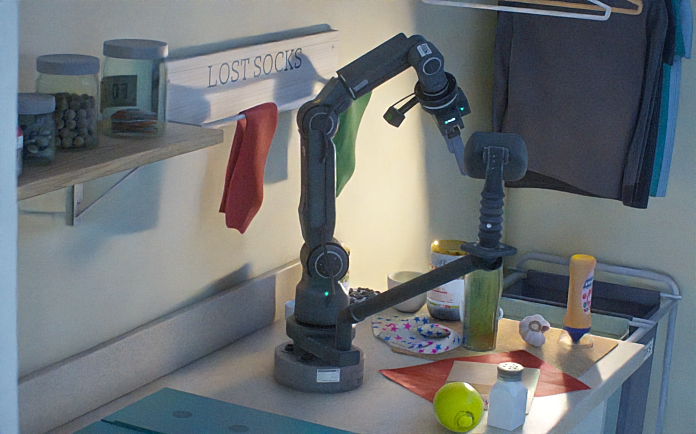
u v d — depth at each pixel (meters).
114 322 2.445
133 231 2.456
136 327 2.505
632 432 3.672
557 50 3.411
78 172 1.976
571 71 3.405
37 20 2.154
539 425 2.434
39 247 2.241
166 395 2.464
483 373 2.647
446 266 2.261
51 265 2.274
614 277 3.850
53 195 2.253
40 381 2.256
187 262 2.615
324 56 2.906
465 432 2.392
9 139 0.530
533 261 3.941
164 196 2.521
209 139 2.249
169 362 2.573
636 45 3.310
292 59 2.798
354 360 2.468
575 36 3.383
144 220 2.479
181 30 2.489
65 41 2.220
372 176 3.209
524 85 3.460
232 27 2.628
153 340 2.518
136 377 2.489
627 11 3.089
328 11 2.926
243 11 2.651
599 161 3.407
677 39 3.445
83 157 2.050
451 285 2.901
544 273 3.833
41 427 2.274
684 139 3.703
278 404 2.469
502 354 2.754
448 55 3.464
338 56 2.991
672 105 3.566
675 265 3.771
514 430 2.409
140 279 2.494
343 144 2.880
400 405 2.493
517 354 2.758
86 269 2.356
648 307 3.736
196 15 2.521
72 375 2.328
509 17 3.453
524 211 3.927
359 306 2.415
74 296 2.338
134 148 2.123
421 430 2.391
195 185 2.601
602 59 3.360
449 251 2.888
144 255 2.494
